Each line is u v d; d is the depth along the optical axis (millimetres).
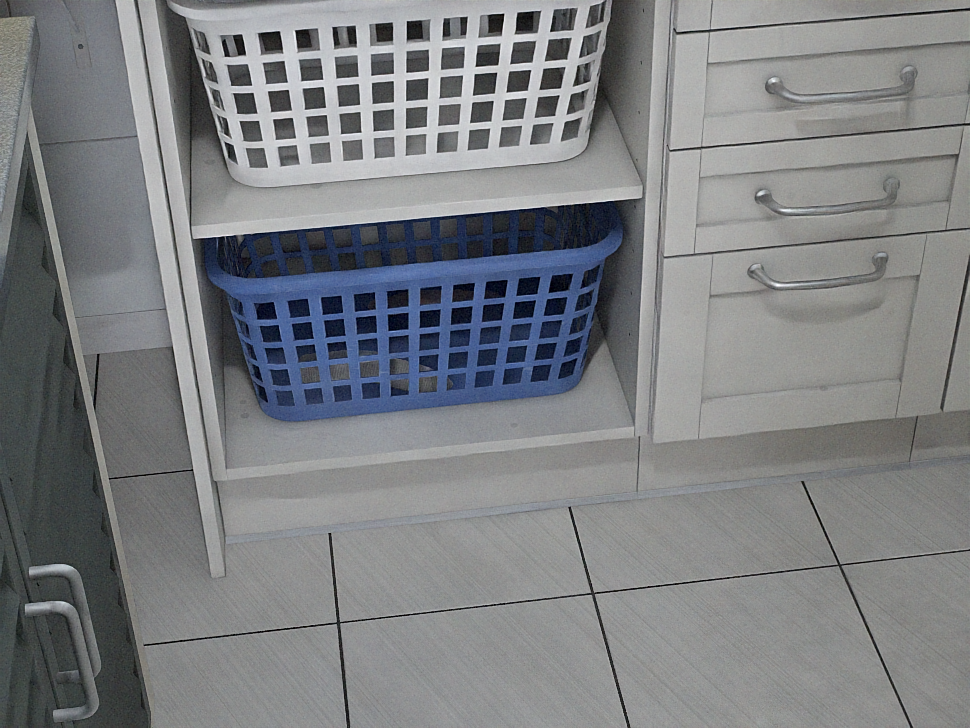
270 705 1997
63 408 1546
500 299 2061
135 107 1746
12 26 1445
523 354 2261
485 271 2005
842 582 2144
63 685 1412
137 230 2440
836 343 2088
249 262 2459
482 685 2016
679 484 2275
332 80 1851
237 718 1981
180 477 2332
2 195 1222
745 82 1841
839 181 1939
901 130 1903
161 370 2530
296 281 1977
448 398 2168
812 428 2247
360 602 2131
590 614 2107
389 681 2023
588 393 2196
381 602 2130
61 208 2400
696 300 2005
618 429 2139
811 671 2024
